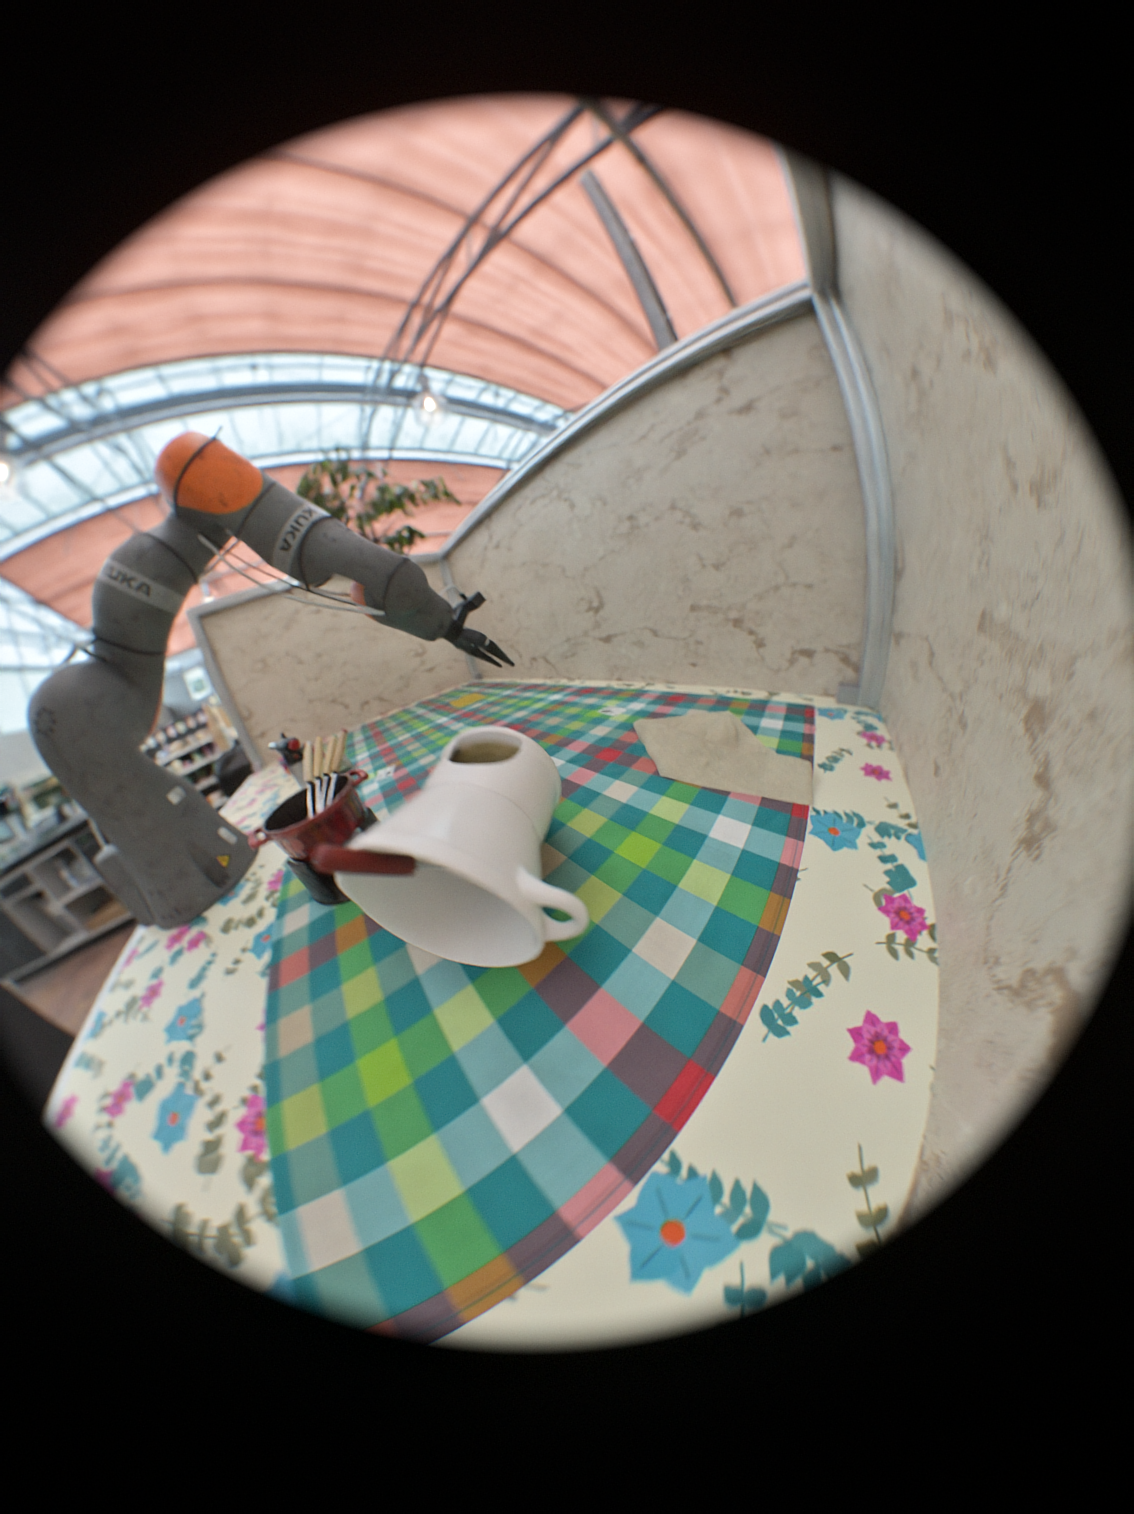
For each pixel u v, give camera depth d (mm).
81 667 136
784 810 234
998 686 61
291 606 969
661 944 165
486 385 3469
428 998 157
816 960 109
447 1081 102
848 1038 60
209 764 2344
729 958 138
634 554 621
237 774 1447
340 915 242
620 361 2354
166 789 244
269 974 168
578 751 485
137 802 197
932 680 148
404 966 184
